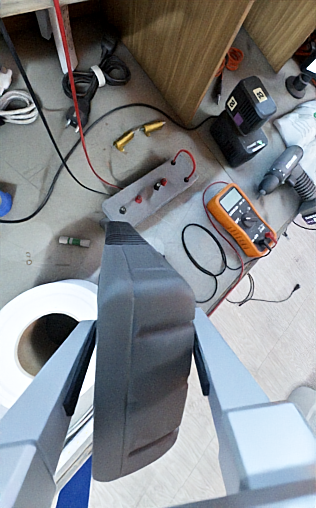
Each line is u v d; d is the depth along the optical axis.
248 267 0.471
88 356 0.066
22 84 0.380
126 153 0.422
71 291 0.252
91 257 0.364
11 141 0.356
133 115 0.444
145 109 0.457
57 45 0.355
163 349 0.056
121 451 0.058
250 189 0.515
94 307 0.257
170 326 0.057
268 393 1.298
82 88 0.417
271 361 1.347
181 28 0.345
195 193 0.460
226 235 0.467
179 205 0.441
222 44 0.312
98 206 0.384
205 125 0.505
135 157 0.428
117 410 0.054
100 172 0.398
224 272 0.447
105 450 0.056
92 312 0.255
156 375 0.056
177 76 0.412
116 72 0.450
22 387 0.220
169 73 0.423
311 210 0.515
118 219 0.352
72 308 0.248
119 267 0.062
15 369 0.220
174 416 0.064
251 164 0.532
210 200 0.448
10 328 0.225
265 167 0.547
